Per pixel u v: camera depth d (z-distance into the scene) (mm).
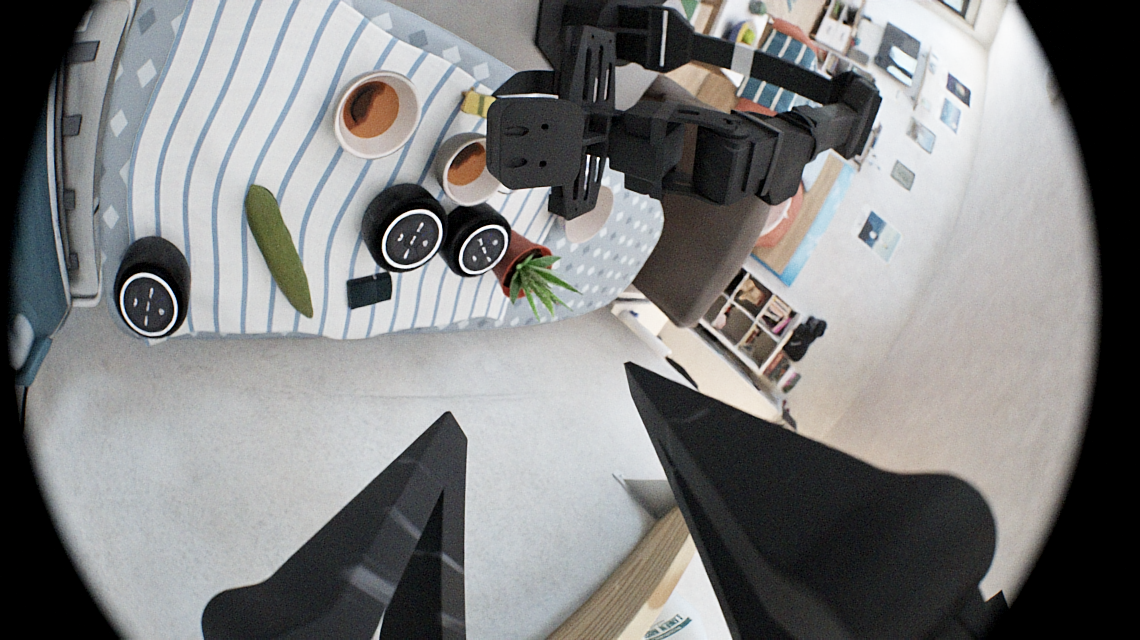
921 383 1545
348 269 357
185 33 92
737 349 3358
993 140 1090
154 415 186
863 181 2709
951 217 1973
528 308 664
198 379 267
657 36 389
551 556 374
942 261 2048
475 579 301
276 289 300
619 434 684
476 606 271
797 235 3212
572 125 173
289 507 247
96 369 133
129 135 96
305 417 348
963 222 1722
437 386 537
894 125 2338
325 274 337
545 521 421
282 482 264
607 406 751
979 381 820
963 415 851
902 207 2417
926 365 1596
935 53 1609
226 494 204
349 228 329
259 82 175
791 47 1564
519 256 440
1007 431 423
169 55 91
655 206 742
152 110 106
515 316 652
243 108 177
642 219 740
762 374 3479
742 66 355
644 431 738
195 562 122
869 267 2728
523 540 378
